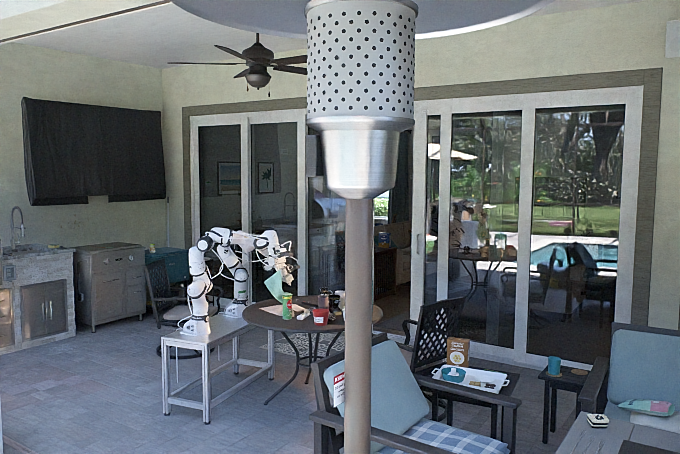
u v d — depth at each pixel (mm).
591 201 9887
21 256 5511
